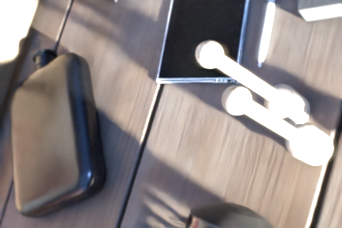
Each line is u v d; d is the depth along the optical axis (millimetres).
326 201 266
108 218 356
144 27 385
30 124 402
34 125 398
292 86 297
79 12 440
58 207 374
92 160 356
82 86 383
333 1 276
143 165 349
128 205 348
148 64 372
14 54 452
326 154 266
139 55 380
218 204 248
